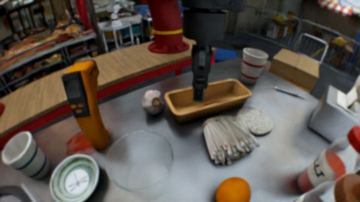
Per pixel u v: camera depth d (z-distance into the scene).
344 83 2.632
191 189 0.221
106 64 0.572
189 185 0.226
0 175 0.190
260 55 0.433
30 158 0.181
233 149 0.239
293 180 0.219
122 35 2.936
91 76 0.229
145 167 0.249
